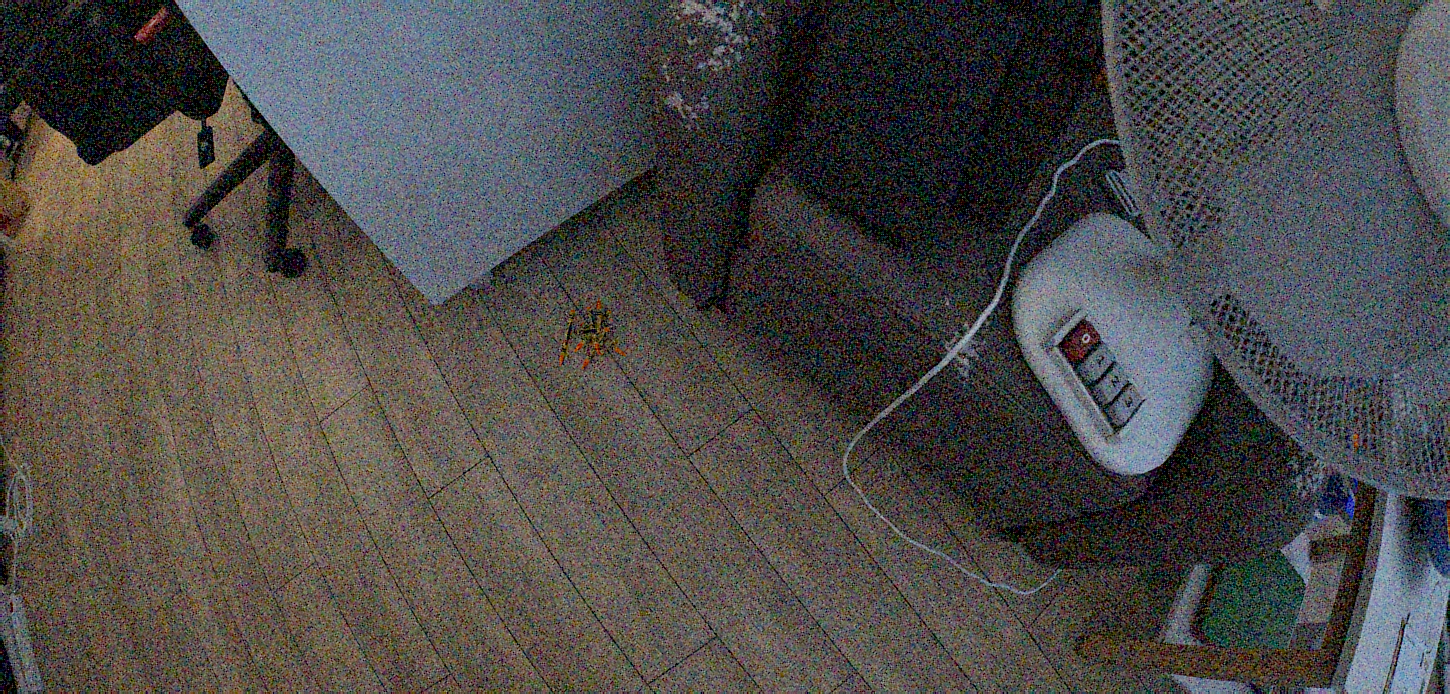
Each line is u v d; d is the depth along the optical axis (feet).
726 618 2.433
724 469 2.686
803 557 2.530
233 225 3.277
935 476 2.242
